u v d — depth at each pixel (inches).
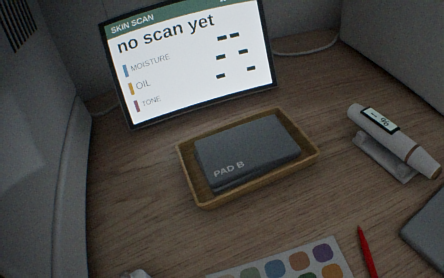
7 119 6.11
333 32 23.31
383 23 16.29
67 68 15.35
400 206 11.69
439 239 10.20
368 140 13.78
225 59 14.52
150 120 14.41
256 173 12.26
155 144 14.27
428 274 9.71
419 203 11.76
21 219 5.91
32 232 6.30
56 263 7.15
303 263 10.05
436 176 11.25
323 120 15.23
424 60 14.70
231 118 15.44
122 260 10.02
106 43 11.59
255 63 15.24
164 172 12.99
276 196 12.08
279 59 19.83
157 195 12.12
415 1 13.14
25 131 7.21
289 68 18.91
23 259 5.40
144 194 12.15
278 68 18.94
